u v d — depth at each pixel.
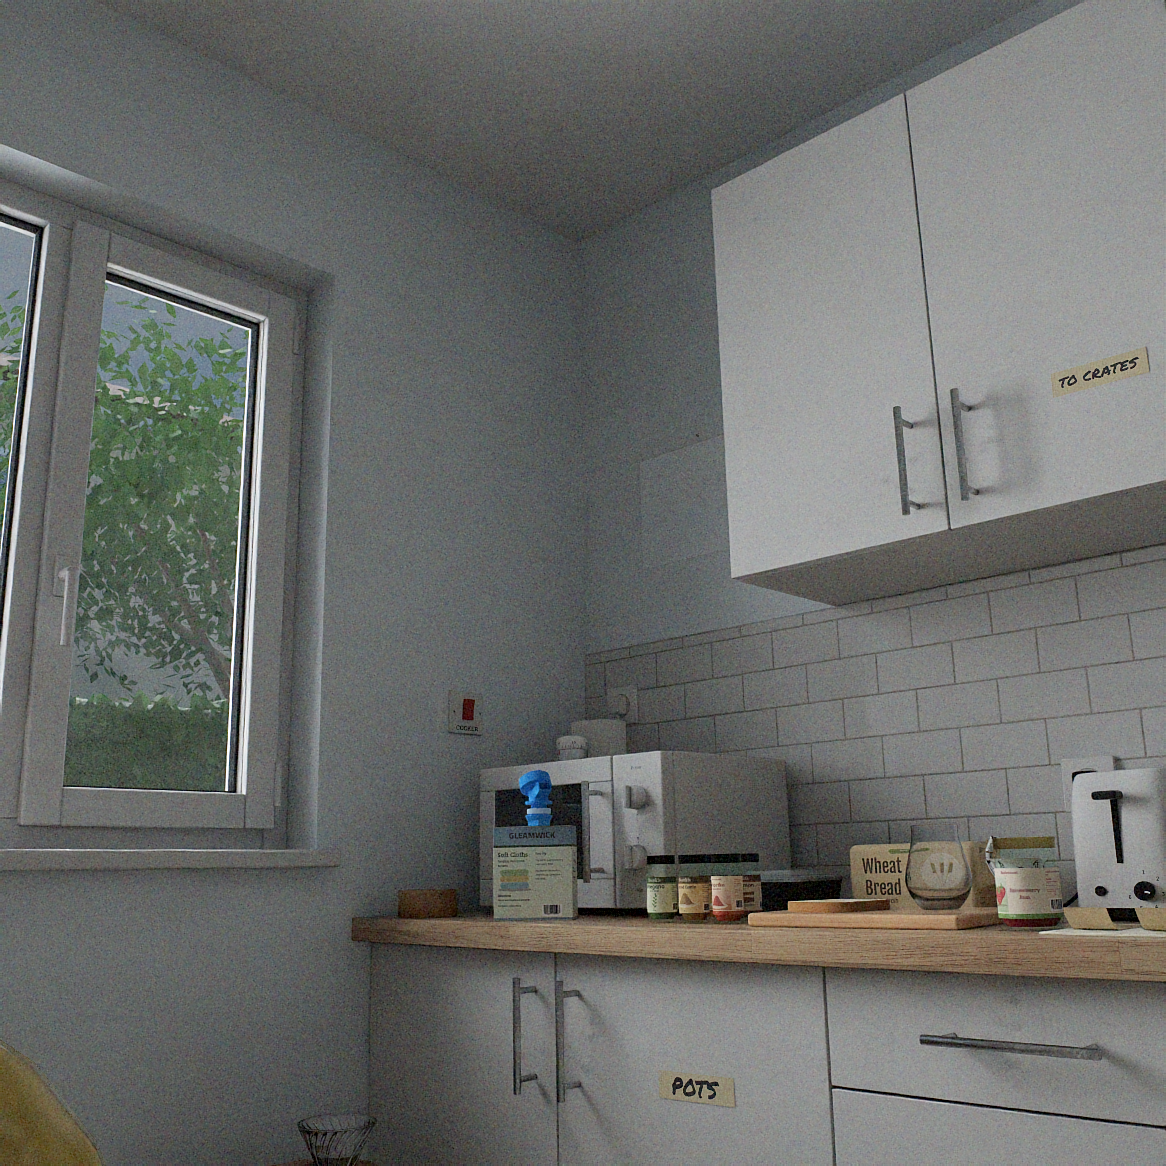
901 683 2.051
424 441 2.393
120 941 1.766
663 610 2.486
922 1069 1.321
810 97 2.328
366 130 2.406
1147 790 1.441
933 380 1.733
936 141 1.791
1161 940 1.129
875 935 1.346
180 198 2.075
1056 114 1.654
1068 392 1.580
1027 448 1.611
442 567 2.368
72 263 1.984
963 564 1.878
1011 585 1.934
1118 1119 1.165
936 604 2.027
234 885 1.918
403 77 2.245
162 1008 1.794
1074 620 1.850
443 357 2.473
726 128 2.424
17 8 1.909
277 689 2.126
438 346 2.469
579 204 2.699
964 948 1.268
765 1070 1.467
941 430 1.711
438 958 1.945
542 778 1.897
